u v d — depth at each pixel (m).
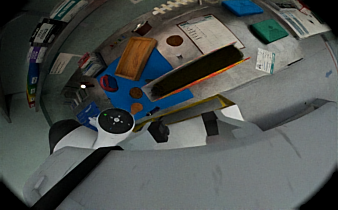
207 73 0.212
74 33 0.374
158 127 0.075
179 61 0.502
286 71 0.866
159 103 0.598
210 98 1.153
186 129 0.665
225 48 0.183
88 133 0.187
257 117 1.191
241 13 0.270
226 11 0.317
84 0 0.116
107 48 0.607
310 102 0.765
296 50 0.248
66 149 0.054
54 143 0.136
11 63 0.177
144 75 0.579
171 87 0.257
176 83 0.238
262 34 0.287
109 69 0.643
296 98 0.888
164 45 0.497
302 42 0.519
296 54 0.259
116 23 0.470
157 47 0.512
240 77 0.432
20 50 0.175
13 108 0.384
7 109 0.278
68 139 0.151
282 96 0.986
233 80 0.448
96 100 0.761
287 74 0.872
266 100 1.095
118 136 0.180
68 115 0.946
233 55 0.185
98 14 0.318
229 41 0.389
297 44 0.225
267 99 1.086
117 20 0.443
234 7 0.261
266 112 1.128
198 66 0.213
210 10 0.344
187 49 0.471
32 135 0.485
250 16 0.280
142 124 1.210
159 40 0.496
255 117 1.202
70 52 0.522
